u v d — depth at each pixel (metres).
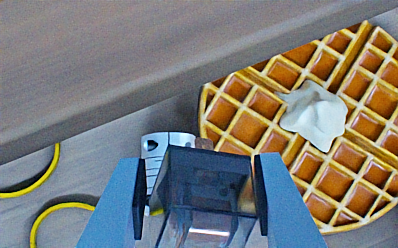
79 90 0.132
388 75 0.607
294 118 0.581
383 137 0.591
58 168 0.590
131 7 0.136
